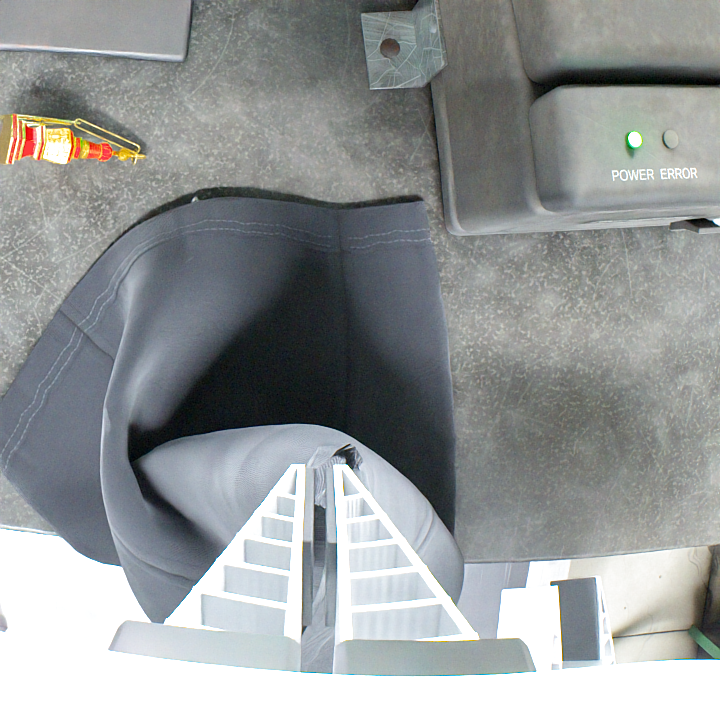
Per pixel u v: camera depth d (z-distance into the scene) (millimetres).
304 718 55
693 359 248
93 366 312
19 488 307
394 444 273
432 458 271
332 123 301
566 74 177
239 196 308
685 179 158
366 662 70
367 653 72
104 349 312
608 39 164
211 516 241
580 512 256
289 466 155
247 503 183
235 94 313
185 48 316
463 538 269
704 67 159
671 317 253
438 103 276
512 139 205
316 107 304
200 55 319
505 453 268
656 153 161
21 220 332
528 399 268
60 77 334
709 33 155
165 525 263
